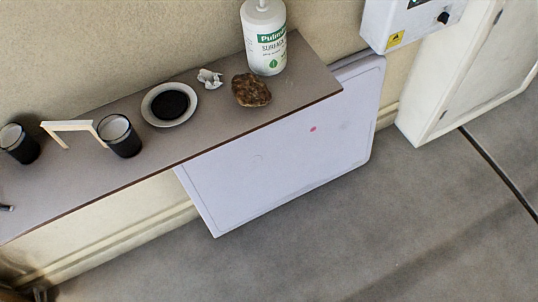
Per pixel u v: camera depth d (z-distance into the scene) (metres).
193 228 1.818
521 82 1.970
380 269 1.674
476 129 2.021
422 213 1.796
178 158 0.928
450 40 1.413
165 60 1.007
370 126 1.679
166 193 1.580
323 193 1.875
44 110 0.944
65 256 1.594
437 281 1.632
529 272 1.612
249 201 1.667
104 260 1.738
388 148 1.989
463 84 1.561
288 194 1.790
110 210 1.480
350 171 1.931
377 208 1.821
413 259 1.688
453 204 1.810
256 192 1.640
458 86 1.553
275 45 0.954
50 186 0.906
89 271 1.735
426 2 1.081
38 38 0.780
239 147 1.356
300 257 1.719
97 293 1.680
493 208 1.787
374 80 1.442
